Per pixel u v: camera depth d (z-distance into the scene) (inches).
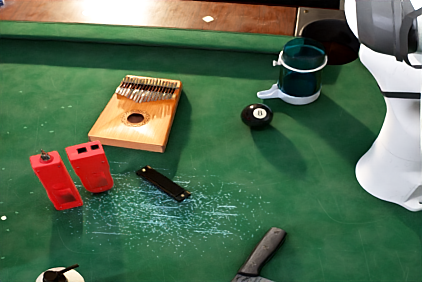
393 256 40.97
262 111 46.28
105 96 50.34
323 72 51.38
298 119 48.38
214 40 51.74
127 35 52.42
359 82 50.62
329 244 41.71
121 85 49.12
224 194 44.38
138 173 44.99
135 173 45.67
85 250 41.88
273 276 40.38
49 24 53.63
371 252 41.22
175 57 52.84
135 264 41.17
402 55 20.45
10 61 53.21
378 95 49.72
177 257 41.43
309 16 53.23
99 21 53.61
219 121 48.44
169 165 46.03
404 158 39.26
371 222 42.64
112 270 40.92
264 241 41.11
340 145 46.75
